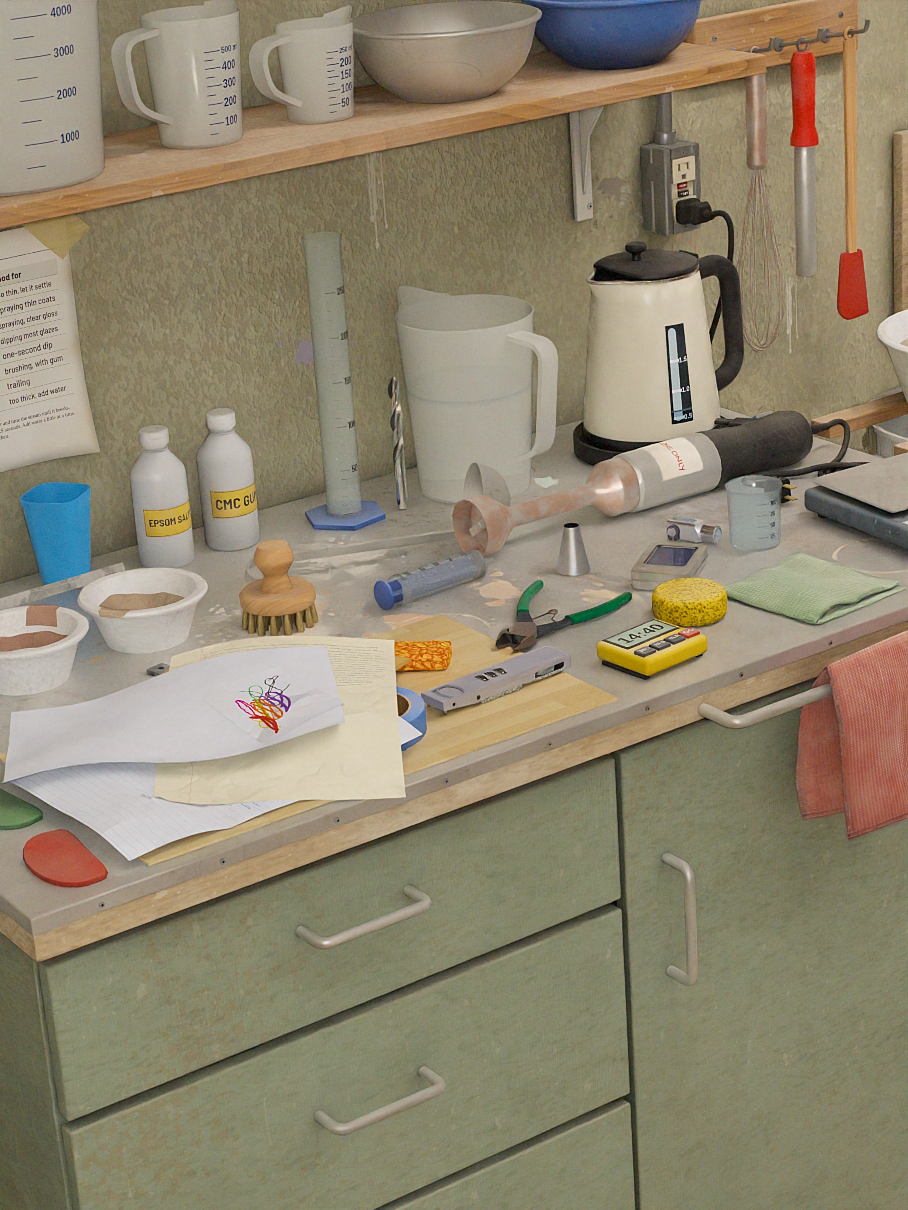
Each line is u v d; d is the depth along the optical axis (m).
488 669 2.348
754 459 2.827
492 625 2.501
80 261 2.658
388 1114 2.251
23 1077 2.158
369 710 2.246
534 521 2.769
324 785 2.169
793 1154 2.639
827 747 2.433
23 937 2.026
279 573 2.510
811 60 3.057
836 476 2.720
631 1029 2.458
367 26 2.737
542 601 2.551
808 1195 2.671
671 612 2.458
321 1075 2.247
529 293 3.003
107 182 2.409
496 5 2.756
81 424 2.700
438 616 2.522
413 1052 2.301
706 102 3.079
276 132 2.580
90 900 2.027
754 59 2.803
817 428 2.901
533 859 2.322
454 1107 2.348
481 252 2.948
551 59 2.869
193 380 2.774
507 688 2.331
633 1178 2.512
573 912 2.368
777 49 3.092
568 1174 2.457
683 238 3.115
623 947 2.431
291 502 2.879
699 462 2.778
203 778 2.197
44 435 2.683
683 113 3.063
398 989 2.292
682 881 2.440
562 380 3.066
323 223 2.815
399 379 2.929
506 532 2.654
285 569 2.511
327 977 2.221
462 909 2.289
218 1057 2.176
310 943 2.171
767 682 2.398
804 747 2.428
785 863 2.515
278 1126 2.234
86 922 2.032
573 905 2.366
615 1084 2.461
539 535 2.728
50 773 2.202
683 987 2.479
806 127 3.084
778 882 2.517
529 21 2.633
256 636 2.514
